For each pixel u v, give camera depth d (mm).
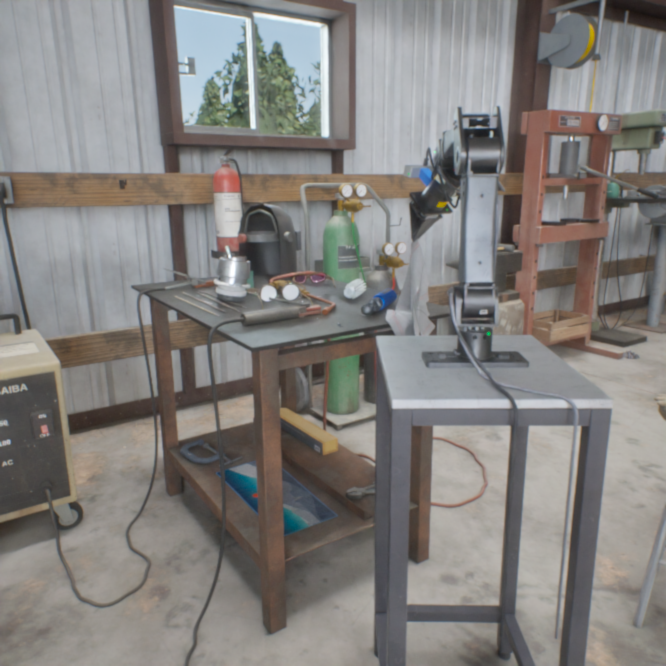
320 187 2908
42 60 2468
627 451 2572
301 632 1556
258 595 1694
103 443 2696
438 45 3594
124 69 2646
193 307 1697
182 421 2931
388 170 3571
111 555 1887
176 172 2784
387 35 3374
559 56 3696
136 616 1623
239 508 1773
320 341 3552
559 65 3707
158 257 2924
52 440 1881
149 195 2620
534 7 3851
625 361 3837
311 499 1816
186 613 1630
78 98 2575
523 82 3995
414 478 1773
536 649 1499
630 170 4970
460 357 1076
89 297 2776
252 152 3059
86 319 2771
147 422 2924
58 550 1814
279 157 3150
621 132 4015
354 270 2736
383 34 3355
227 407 3107
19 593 1725
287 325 1472
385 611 1435
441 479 2336
